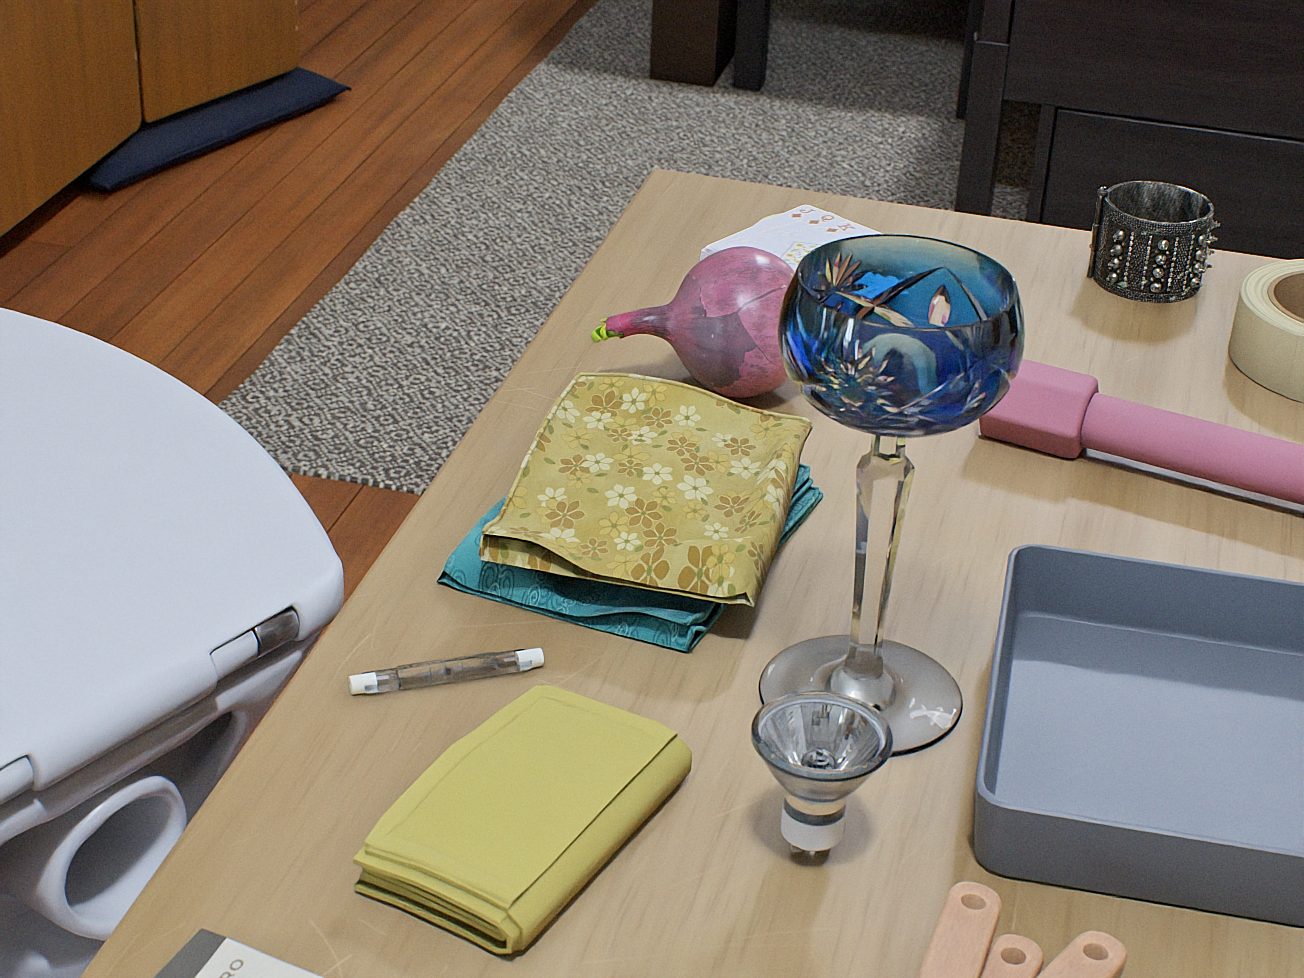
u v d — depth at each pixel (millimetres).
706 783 846
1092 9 2843
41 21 2838
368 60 3594
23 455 1354
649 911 783
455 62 3603
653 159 3279
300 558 1283
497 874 765
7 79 2781
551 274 2930
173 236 2991
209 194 3114
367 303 2834
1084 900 798
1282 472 1021
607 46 3684
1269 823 833
